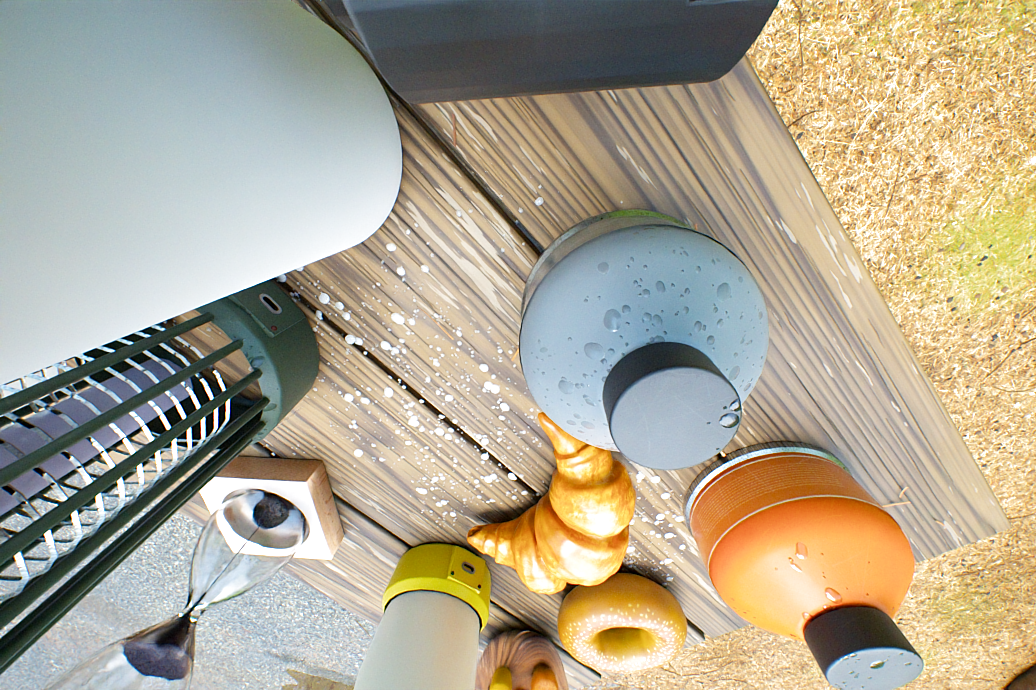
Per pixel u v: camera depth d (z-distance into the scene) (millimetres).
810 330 199
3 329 53
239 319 170
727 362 129
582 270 135
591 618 269
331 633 1533
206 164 73
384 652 228
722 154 165
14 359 59
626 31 55
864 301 190
